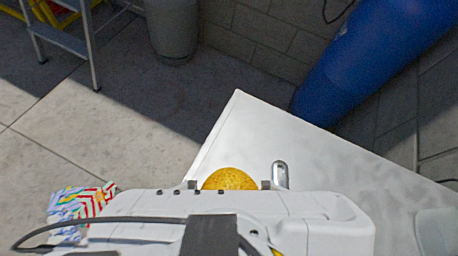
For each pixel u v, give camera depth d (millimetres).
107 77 1372
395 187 290
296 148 298
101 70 1392
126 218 102
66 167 1088
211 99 1393
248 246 77
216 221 89
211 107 1365
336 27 1117
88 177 1079
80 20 1575
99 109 1261
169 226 139
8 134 1128
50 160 1094
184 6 1105
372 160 305
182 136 1248
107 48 1484
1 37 1414
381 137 868
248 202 170
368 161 303
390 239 257
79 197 1013
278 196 179
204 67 1512
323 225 123
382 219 267
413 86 828
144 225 141
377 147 862
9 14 1516
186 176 262
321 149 303
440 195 292
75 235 944
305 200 172
